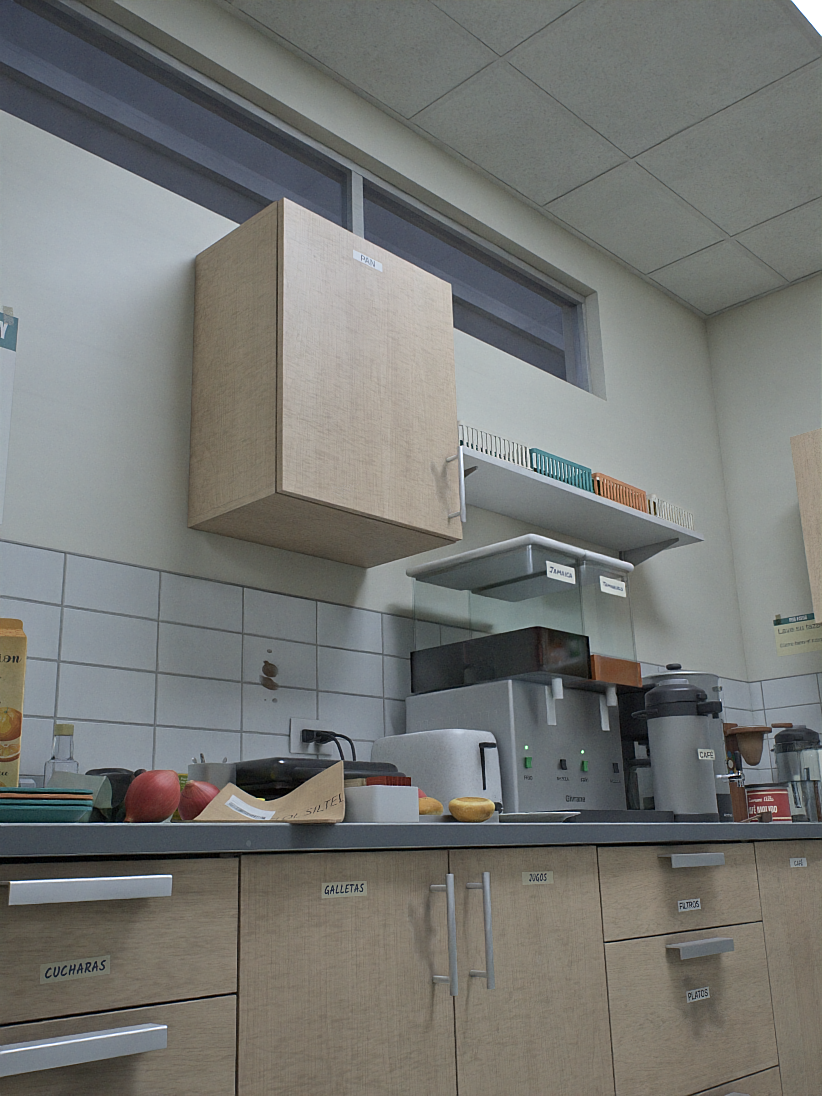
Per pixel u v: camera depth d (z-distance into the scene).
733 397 3.980
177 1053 1.253
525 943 1.734
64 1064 1.121
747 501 3.863
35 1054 1.102
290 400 2.004
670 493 3.625
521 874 1.764
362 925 1.496
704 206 3.402
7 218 1.997
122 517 2.037
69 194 2.110
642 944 1.965
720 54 2.752
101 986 1.204
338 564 2.423
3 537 1.854
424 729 2.349
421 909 1.584
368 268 2.253
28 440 1.929
